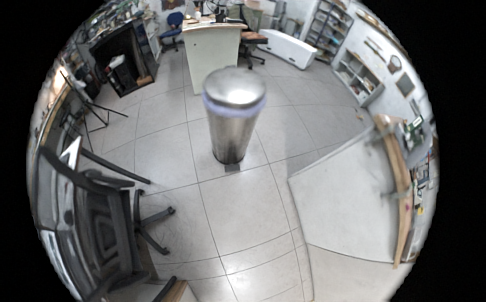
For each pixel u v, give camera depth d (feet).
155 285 1.869
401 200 0.409
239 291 2.262
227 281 2.367
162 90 4.187
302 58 4.679
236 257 2.618
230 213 2.973
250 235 2.822
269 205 3.085
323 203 2.020
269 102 4.198
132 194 2.891
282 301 2.094
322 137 3.913
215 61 3.013
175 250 2.553
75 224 0.407
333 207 1.749
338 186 1.602
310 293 2.126
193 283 2.267
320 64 6.539
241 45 6.035
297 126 3.945
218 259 2.575
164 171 3.183
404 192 0.359
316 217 2.269
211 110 1.506
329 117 4.331
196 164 3.305
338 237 1.582
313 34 4.910
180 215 2.865
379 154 0.792
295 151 3.624
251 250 2.695
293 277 2.411
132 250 1.275
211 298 2.124
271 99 4.263
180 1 2.708
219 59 2.977
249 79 1.437
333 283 1.417
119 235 1.075
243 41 3.501
